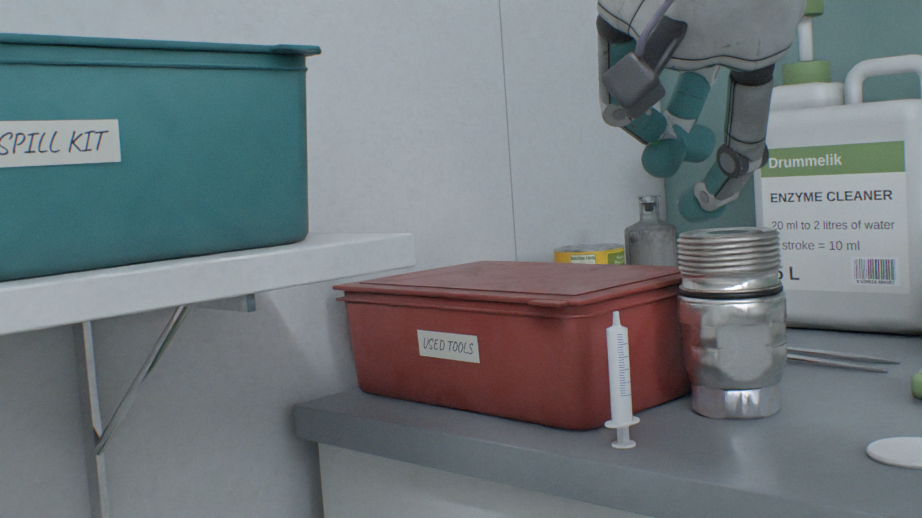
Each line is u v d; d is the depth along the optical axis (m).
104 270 0.525
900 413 0.737
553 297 0.745
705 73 0.529
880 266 1.009
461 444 0.757
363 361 0.909
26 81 0.496
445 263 1.061
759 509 0.593
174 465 0.834
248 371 0.885
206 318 0.855
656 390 0.796
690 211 0.531
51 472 0.759
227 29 0.869
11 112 0.492
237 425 0.877
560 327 0.737
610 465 0.664
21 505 0.743
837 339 1.021
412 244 0.652
